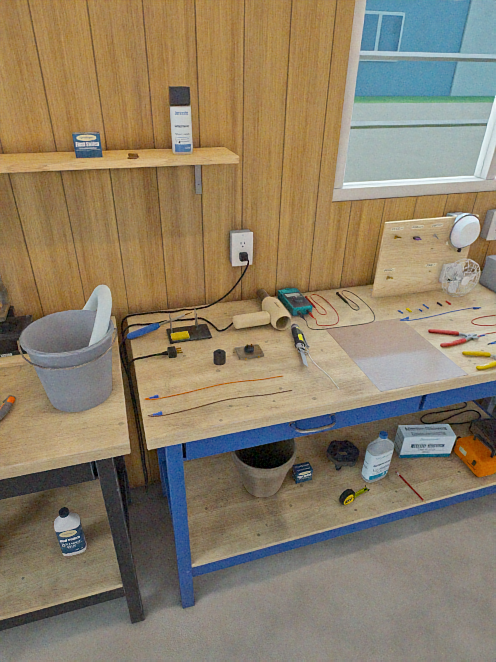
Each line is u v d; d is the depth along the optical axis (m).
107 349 1.105
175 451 1.210
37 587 1.424
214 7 1.229
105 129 1.300
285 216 1.603
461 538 1.870
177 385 1.264
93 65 1.215
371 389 1.263
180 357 1.383
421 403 1.431
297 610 1.614
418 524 1.924
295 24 1.307
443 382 1.303
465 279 1.699
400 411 1.401
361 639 1.536
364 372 1.330
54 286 1.488
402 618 1.597
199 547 1.551
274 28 1.296
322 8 1.306
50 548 1.538
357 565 1.762
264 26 1.286
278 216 1.595
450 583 1.707
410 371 1.339
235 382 1.279
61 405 1.151
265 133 1.437
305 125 1.461
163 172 1.407
